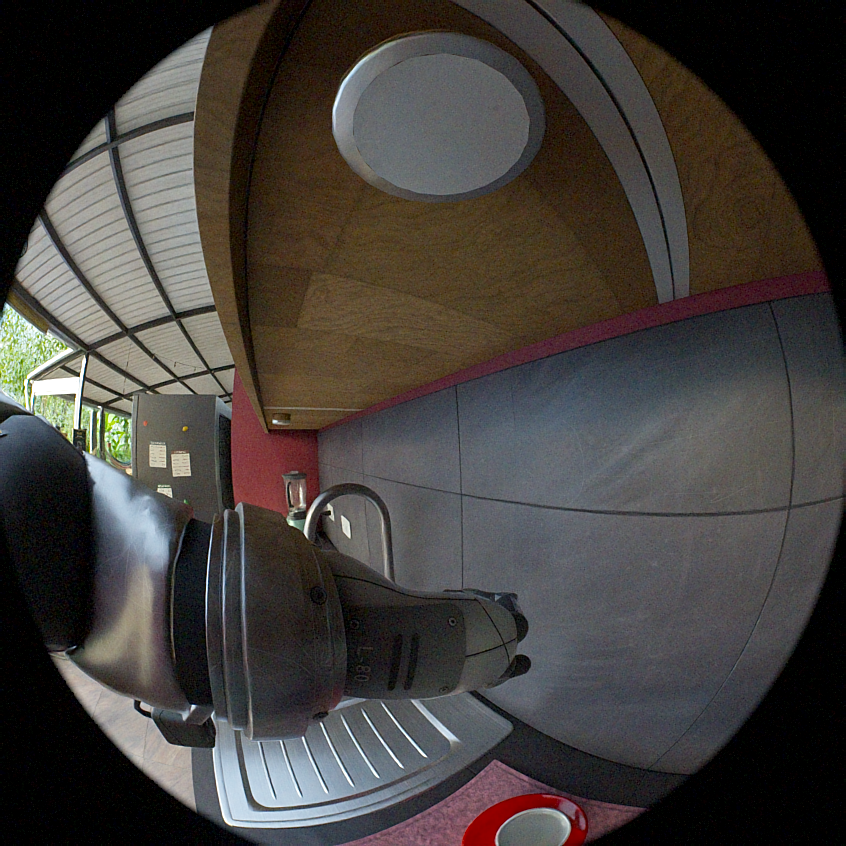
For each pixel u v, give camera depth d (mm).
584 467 231
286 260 125
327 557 66
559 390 258
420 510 499
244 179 57
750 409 75
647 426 172
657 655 105
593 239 106
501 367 342
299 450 1405
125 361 2667
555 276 153
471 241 127
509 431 321
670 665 84
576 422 241
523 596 280
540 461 280
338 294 176
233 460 1166
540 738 166
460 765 144
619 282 141
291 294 164
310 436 1452
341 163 68
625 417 192
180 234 1440
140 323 2206
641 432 177
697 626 80
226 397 8945
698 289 106
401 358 341
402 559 564
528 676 240
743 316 69
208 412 1153
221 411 1343
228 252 81
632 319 183
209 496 1108
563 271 145
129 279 1334
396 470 585
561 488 253
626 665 131
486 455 355
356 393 546
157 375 4105
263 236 99
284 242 109
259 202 76
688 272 95
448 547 421
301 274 143
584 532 223
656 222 70
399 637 53
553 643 225
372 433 708
